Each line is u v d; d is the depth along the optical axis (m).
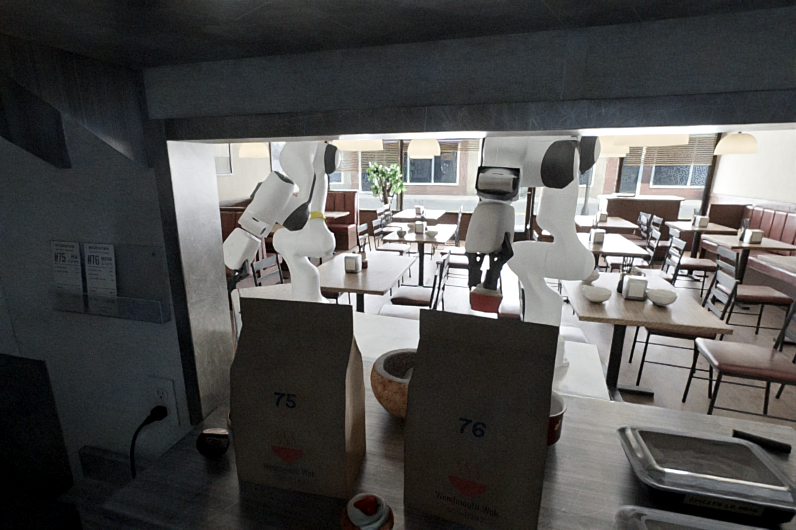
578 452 0.778
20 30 0.522
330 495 0.674
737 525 0.624
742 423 0.866
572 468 0.737
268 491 0.686
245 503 0.662
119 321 0.890
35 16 0.474
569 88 0.543
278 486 0.694
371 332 1.584
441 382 0.603
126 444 0.986
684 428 0.849
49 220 0.874
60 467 1.080
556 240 1.229
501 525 0.595
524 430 0.555
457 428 0.590
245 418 0.671
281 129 0.670
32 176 0.856
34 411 1.052
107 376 0.945
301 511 0.646
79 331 0.934
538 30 0.532
